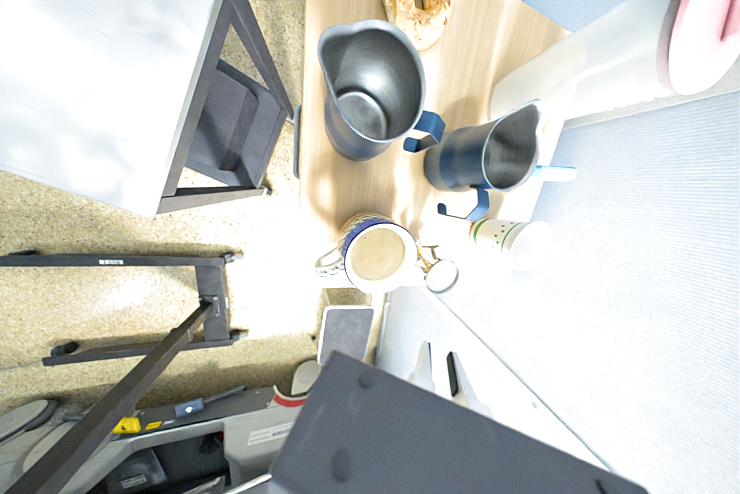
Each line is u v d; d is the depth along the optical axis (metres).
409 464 0.058
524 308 0.410
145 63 0.235
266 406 0.937
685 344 0.230
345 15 0.204
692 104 0.232
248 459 0.791
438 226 0.317
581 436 0.314
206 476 1.021
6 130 0.220
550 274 0.367
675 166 0.241
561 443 0.337
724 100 0.213
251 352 1.105
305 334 1.172
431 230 0.315
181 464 0.952
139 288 0.859
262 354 1.129
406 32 0.207
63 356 0.791
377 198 0.273
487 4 0.240
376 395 0.074
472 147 0.192
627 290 0.275
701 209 0.224
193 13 0.234
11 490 0.338
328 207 0.258
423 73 0.143
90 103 0.232
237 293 0.986
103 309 0.844
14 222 0.692
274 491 0.053
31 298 0.765
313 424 0.061
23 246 0.716
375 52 0.153
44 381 0.860
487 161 0.262
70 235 0.744
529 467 0.064
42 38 0.209
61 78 0.220
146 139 0.255
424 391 0.079
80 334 0.847
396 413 0.070
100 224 0.759
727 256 0.208
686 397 0.228
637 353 0.264
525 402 0.397
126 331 0.894
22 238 0.709
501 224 0.284
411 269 0.211
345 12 0.204
